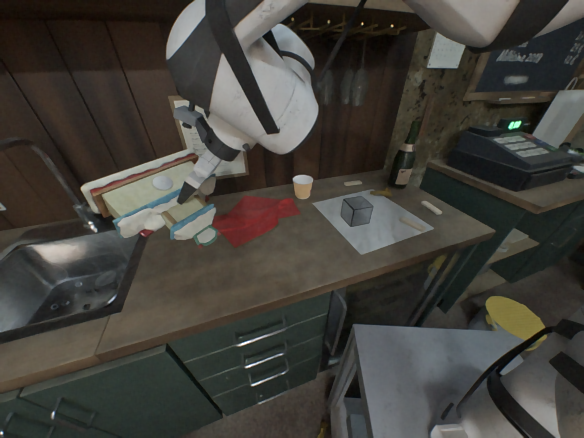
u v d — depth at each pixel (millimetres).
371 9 495
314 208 840
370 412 411
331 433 851
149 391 577
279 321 596
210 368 616
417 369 470
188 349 525
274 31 263
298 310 597
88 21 546
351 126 973
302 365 854
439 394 432
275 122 230
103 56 591
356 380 1092
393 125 1045
